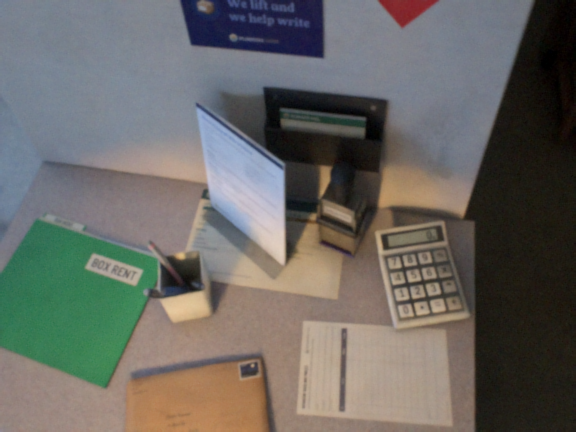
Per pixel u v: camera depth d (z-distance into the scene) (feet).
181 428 2.713
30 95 3.222
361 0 2.290
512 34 2.270
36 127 3.457
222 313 3.054
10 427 2.786
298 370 2.858
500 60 2.379
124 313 3.074
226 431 2.693
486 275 7.083
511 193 7.737
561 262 7.121
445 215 3.305
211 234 3.331
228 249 3.268
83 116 3.274
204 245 3.292
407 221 3.305
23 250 3.336
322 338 2.940
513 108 8.584
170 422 2.732
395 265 3.076
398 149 2.942
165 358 2.934
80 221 3.443
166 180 3.578
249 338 2.967
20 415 2.815
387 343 2.905
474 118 2.665
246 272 3.179
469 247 3.187
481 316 6.791
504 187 7.798
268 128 2.882
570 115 7.725
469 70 2.453
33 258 3.301
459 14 2.248
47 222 3.437
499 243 7.322
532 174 7.891
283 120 2.839
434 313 2.924
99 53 2.840
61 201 3.536
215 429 2.701
